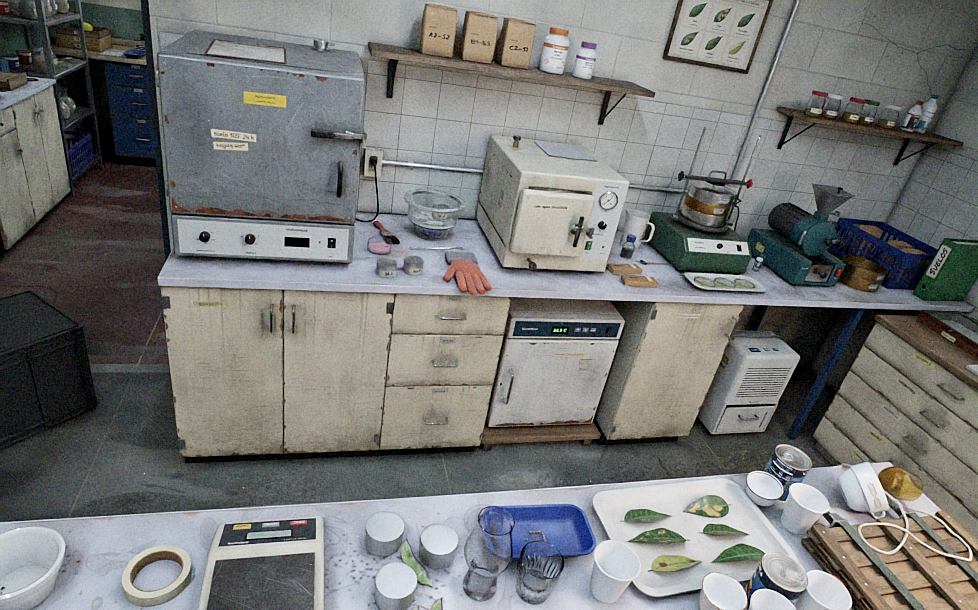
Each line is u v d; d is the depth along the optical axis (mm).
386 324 2185
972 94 2995
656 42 2576
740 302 2534
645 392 2700
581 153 2511
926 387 2540
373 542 1116
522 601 1102
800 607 1146
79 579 990
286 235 2006
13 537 962
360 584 1075
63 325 2319
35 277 3306
